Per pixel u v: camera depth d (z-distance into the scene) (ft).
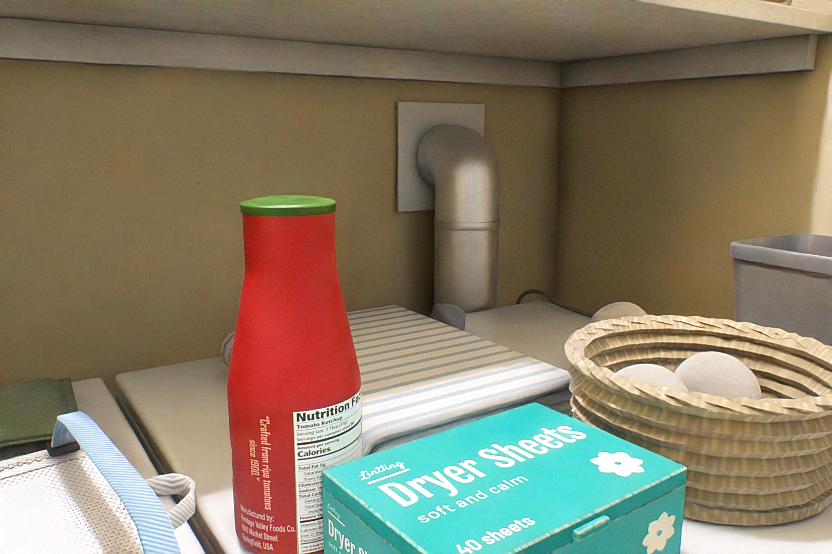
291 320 1.240
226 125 2.831
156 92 2.661
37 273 2.541
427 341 2.211
